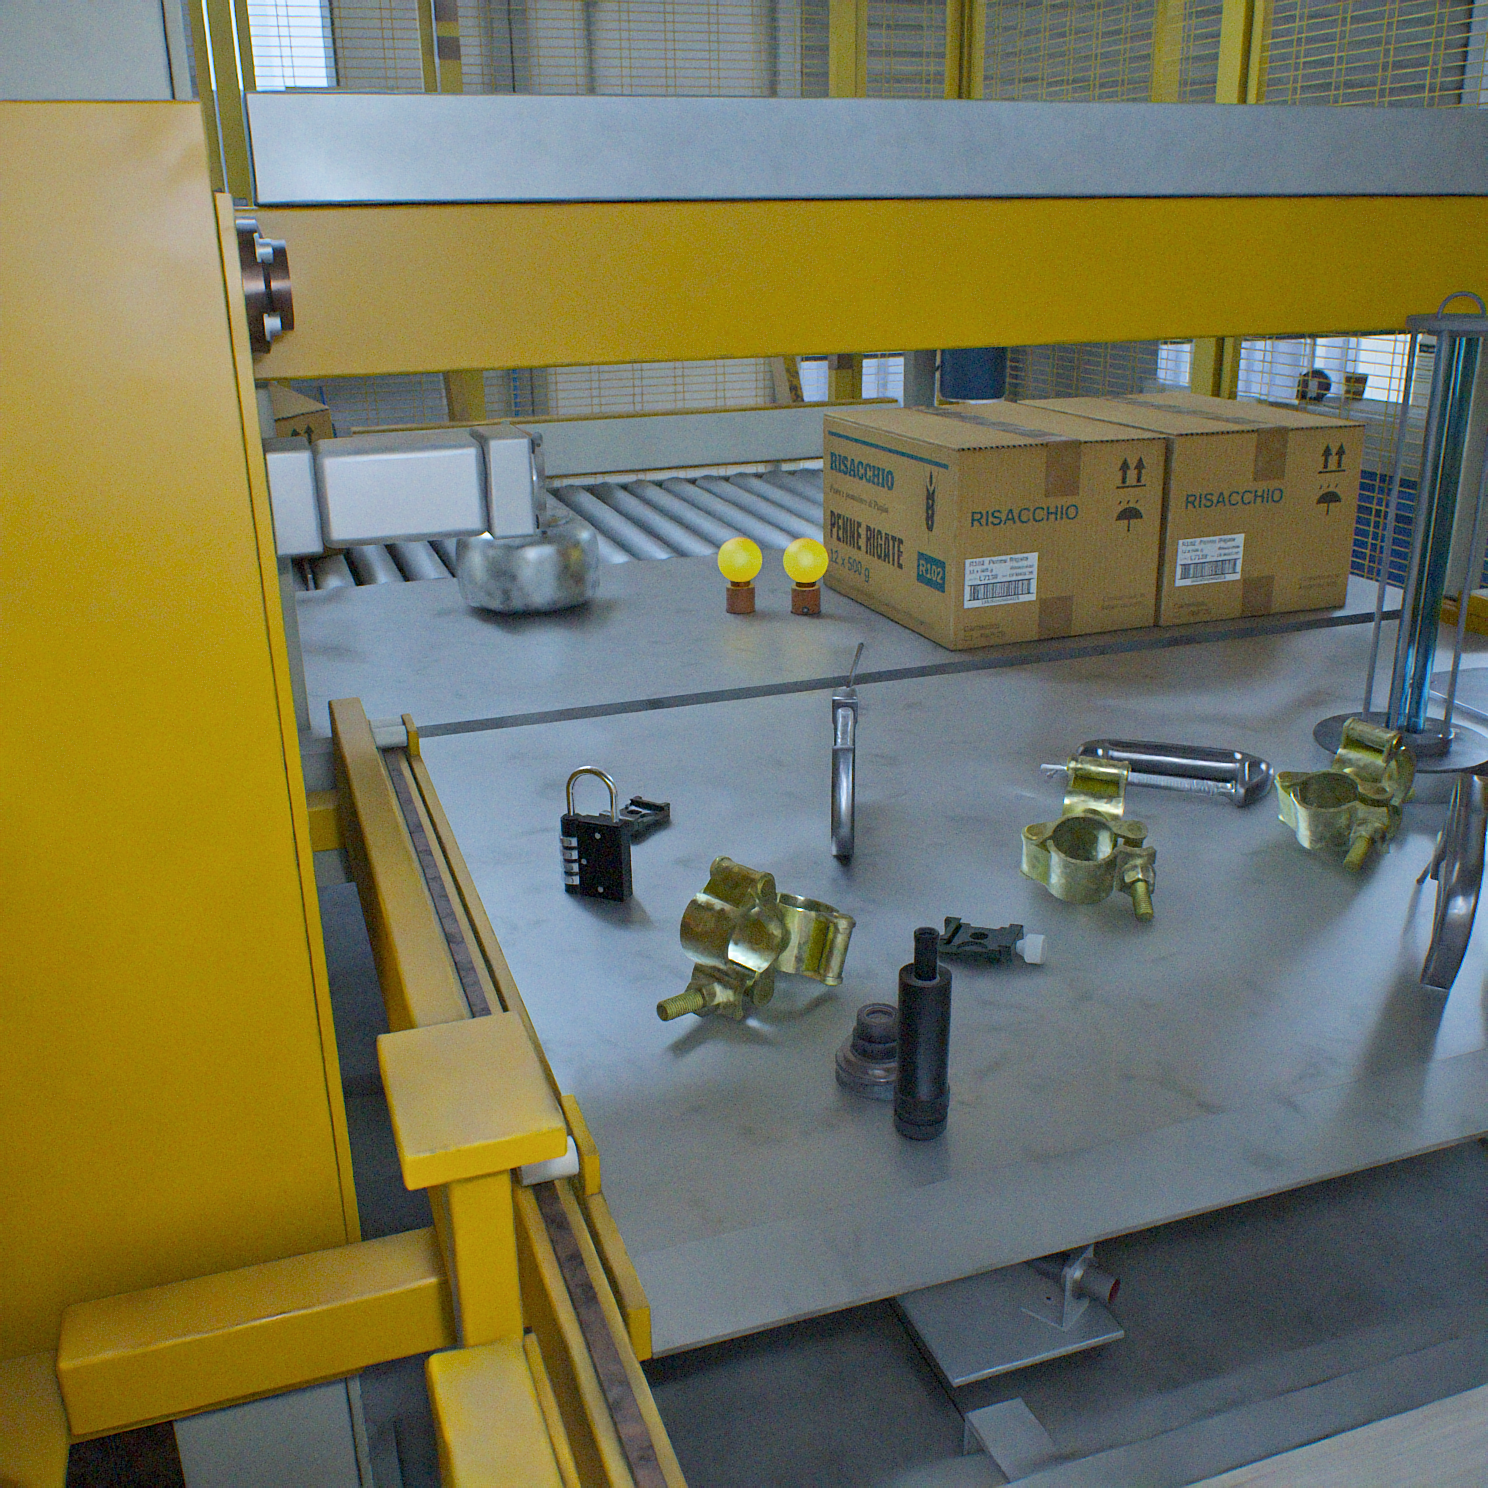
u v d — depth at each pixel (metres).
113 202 0.651
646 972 1.033
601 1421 0.616
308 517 0.889
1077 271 1.235
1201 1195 0.798
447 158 1.038
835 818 1.172
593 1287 0.687
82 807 0.731
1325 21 4.988
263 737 0.750
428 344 1.079
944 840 1.245
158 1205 0.813
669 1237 0.761
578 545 1.959
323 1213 0.849
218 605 0.722
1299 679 1.661
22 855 0.728
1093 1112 0.862
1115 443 1.767
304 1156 0.833
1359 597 2.000
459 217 1.058
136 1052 0.780
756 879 0.950
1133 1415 0.934
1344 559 1.929
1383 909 1.108
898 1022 0.822
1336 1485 0.763
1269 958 1.037
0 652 0.695
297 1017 0.805
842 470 2.006
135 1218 0.810
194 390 0.687
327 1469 1.040
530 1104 0.546
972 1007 0.980
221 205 0.666
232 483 0.706
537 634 1.888
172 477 0.696
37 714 0.709
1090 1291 0.817
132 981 0.767
